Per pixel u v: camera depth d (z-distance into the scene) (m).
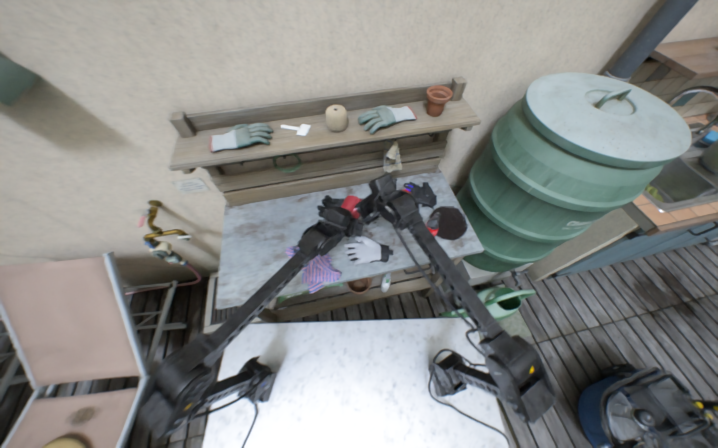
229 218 1.168
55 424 1.195
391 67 0.902
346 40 0.798
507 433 1.396
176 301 1.793
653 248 1.675
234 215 1.178
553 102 0.836
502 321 1.684
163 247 1.257
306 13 0.719
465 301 0.530
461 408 0.885
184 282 1.870
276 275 0.617
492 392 0.601
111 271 1.163
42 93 0.738
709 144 1.378
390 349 0.987
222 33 0.714
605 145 0.730
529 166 0.877
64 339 1.229
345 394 0.908
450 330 1.025
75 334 1.228
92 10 0.620
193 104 0.858
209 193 1.218
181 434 1.394
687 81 1.264
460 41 0.880
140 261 1.570
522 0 0.815
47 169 0.936
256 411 0.870
